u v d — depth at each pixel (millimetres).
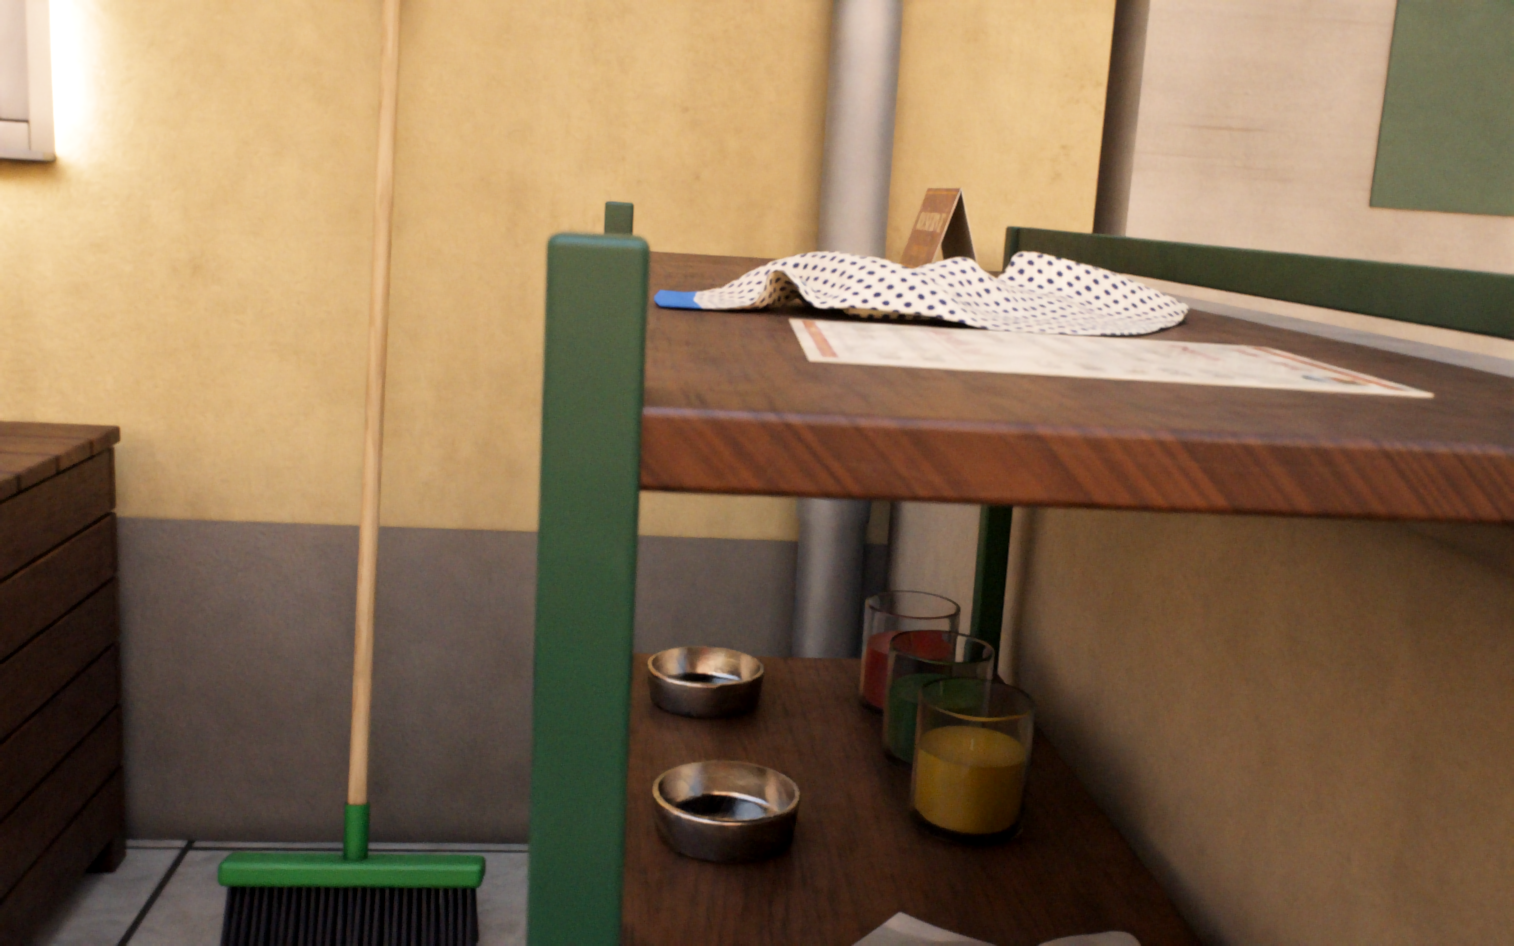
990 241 1903
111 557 1788
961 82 1858
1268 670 818
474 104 1801
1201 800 902
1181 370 494
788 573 1961
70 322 1802
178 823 1941
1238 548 863
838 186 1772
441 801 1973
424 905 1686
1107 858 933
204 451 1850
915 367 461
